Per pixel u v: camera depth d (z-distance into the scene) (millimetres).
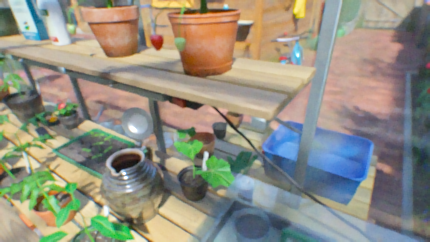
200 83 455
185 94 426
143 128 692
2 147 1103
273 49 4165
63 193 738
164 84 458
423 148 2158
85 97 3591
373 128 2522
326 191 957
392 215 1586
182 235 673
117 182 619
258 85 433
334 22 486
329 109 2937
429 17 4920
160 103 3293
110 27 594
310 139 637
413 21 6998
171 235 674
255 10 3401
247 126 1512
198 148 649
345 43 6010
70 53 728
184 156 1268
